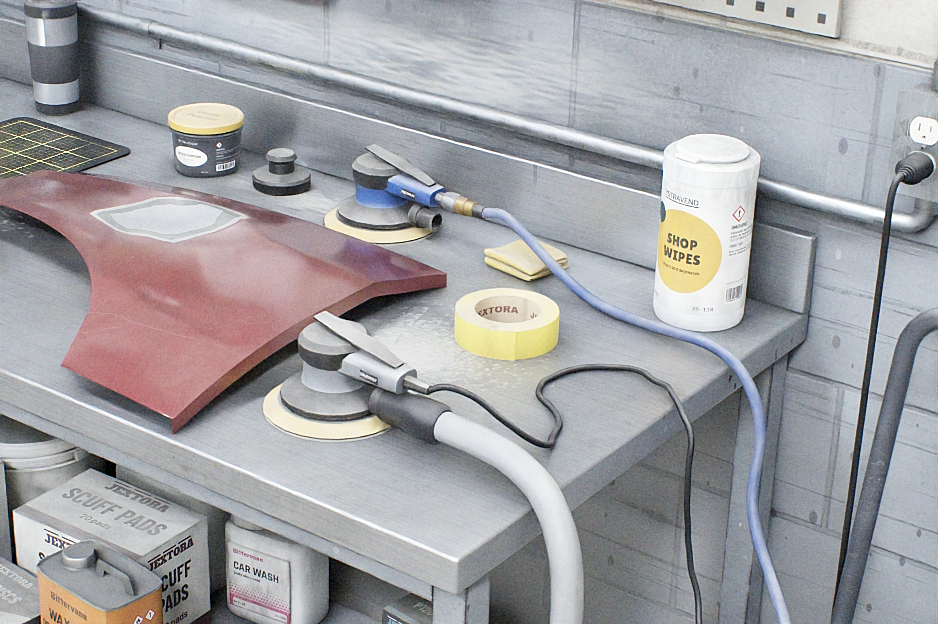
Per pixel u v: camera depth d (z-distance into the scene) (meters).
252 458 1.850
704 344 2.086
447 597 1.755
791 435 2.298
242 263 2.135
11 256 2.299
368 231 2.374
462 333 2.089
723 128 2.213
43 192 2.347
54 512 2.723
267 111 2.626
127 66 2.769
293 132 2.609
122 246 2.147
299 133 2.602
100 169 2.588
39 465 2.841
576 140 2.314
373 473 1.829
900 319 2.154
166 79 2.728
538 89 2.357
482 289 2.247
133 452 1.922
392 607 2.618
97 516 2.716
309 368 1.911
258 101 2.630
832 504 2.295
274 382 2.004
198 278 2.093
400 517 1.754
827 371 2.237
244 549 2.759
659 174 2.289
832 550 2.318
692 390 2.015
